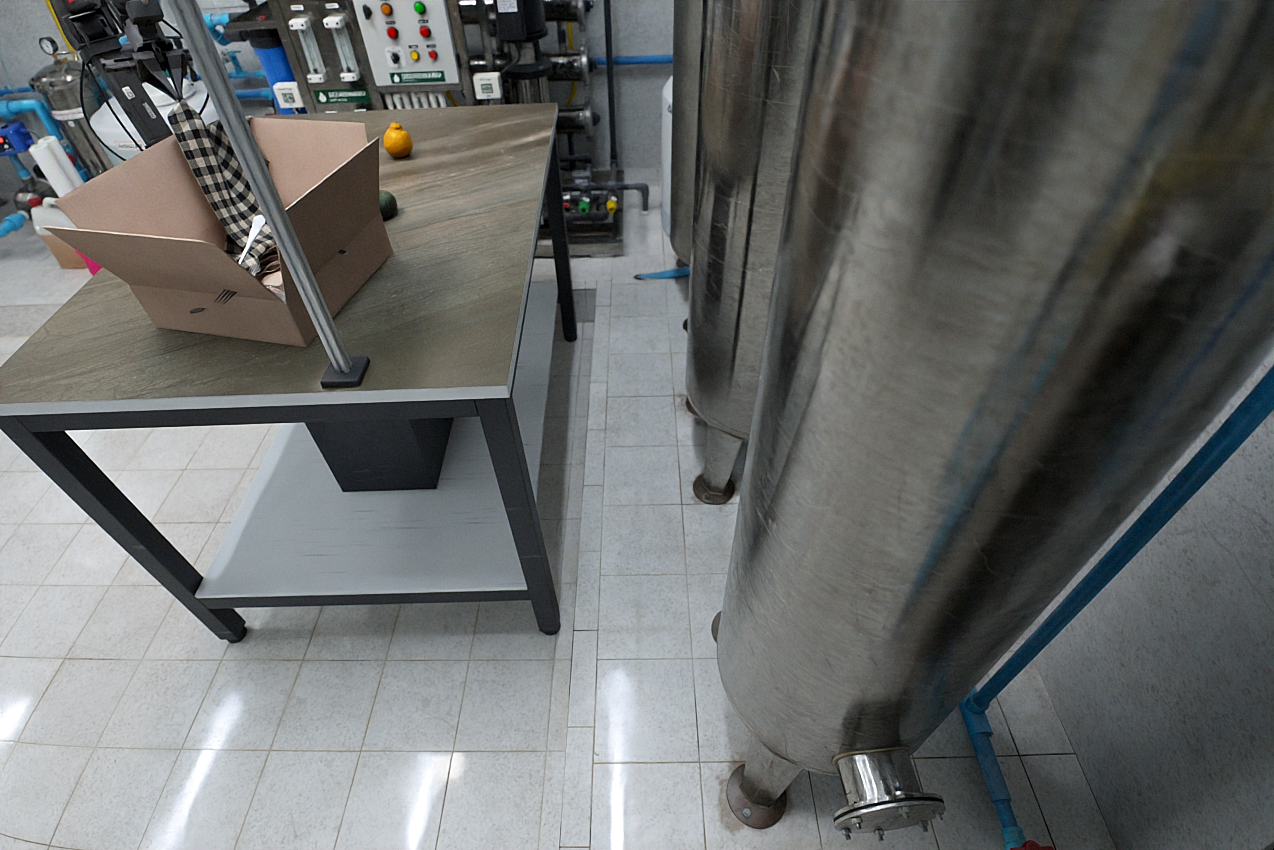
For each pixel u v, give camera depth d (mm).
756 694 938
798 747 944
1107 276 345
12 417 985
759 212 1113
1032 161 326
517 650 1525
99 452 2030
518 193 1410
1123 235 328
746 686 959
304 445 1706
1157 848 981
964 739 1215
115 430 2101
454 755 1357
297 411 991
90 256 942
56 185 2301
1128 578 1055
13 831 1241
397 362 996
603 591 1467
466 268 1190
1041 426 425
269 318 1000
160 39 1057
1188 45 268
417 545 1468
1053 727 1224
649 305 2276
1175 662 957
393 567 1427
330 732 1396
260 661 1517
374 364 994
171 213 1094
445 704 1436
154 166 1072
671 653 1357
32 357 1032
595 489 1683
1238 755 840
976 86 324
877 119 379
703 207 1213
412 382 961
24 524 1825
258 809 1287
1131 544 797
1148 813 1005
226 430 2088
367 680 1479
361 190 1076
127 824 1266
